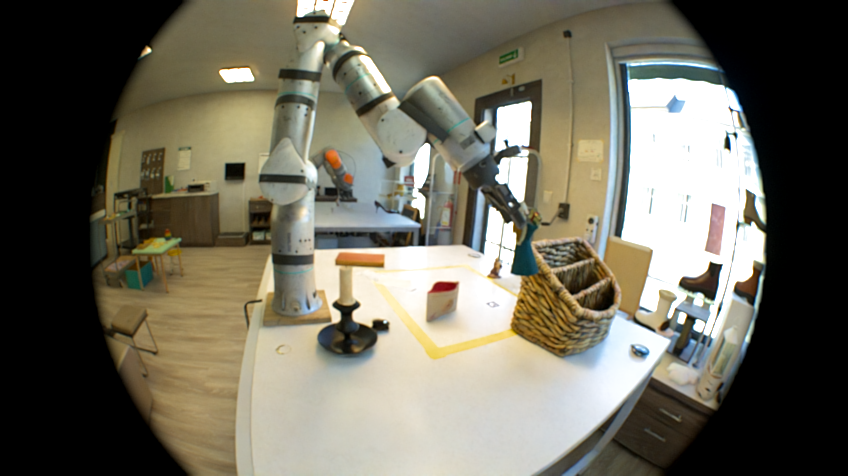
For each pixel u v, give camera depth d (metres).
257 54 2.359
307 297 0.706
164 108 2.815
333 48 0.577
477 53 2.588
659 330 0.860
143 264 1.937
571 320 0.573
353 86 0.576
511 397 0.471
